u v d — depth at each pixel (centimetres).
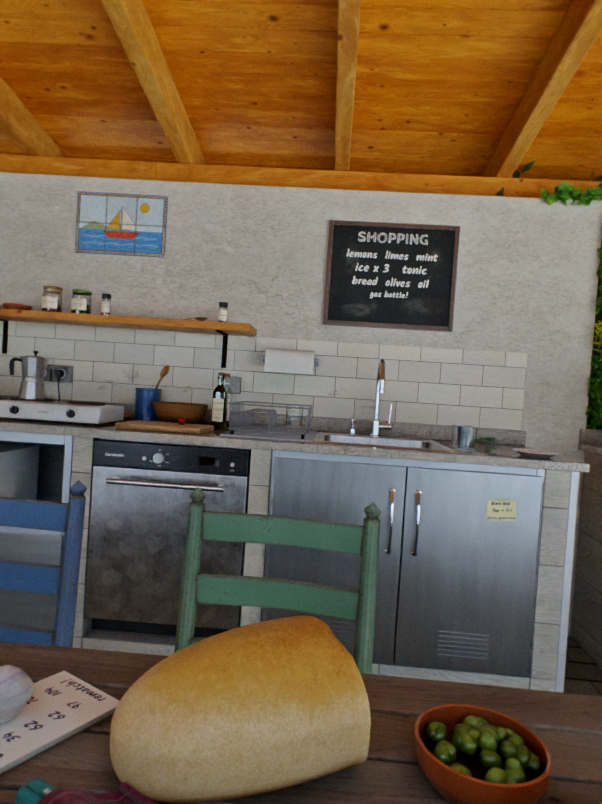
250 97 262.6
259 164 318.8
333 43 226.6
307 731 47.8
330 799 48.8
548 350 269.2
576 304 268.1
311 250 274.0
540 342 269.3
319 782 50.7
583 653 255.1
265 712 47.3
